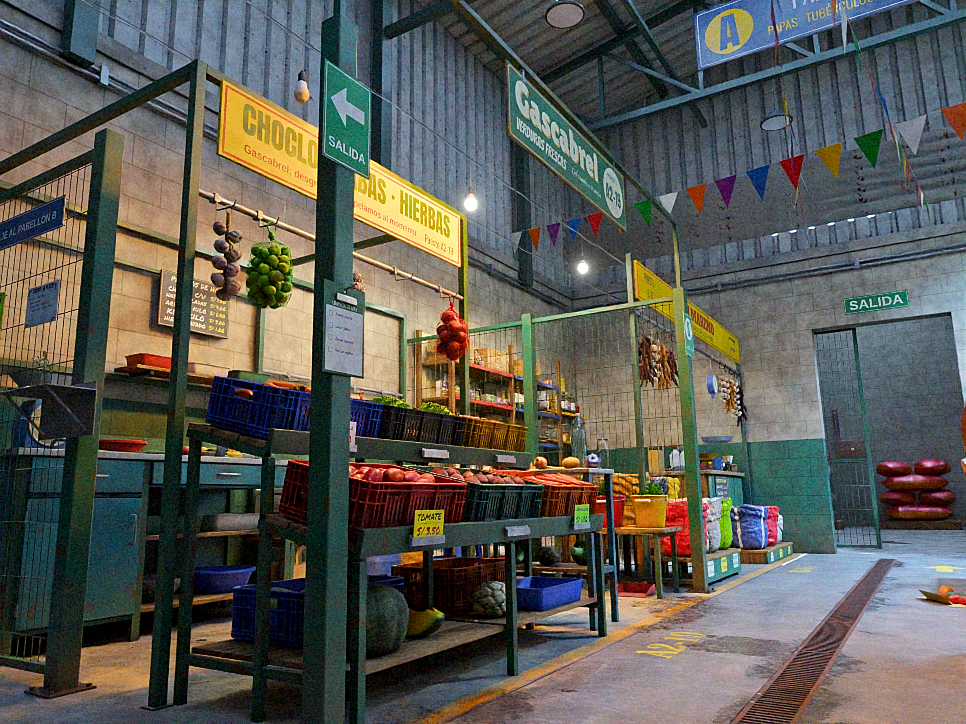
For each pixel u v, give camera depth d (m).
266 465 2.190
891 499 12.328
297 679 1.994
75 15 3.937
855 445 7.693
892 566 6.110
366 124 2.186
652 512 4.587
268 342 4.994
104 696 2.359
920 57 7.822
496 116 8.516
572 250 9.772
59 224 2.917
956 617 3.579
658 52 7.387
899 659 2.698
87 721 2.089
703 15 4.817
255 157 2.783
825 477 7.597
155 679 2.221
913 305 7.407
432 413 2.928
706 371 8.439
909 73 7.856
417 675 2.573
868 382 13.914
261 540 2.152
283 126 2.931
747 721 1.992
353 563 1.950
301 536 2.069
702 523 4.765
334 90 2.077
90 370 2.619
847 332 14.247
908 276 7.472
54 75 3.921
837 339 14.324
